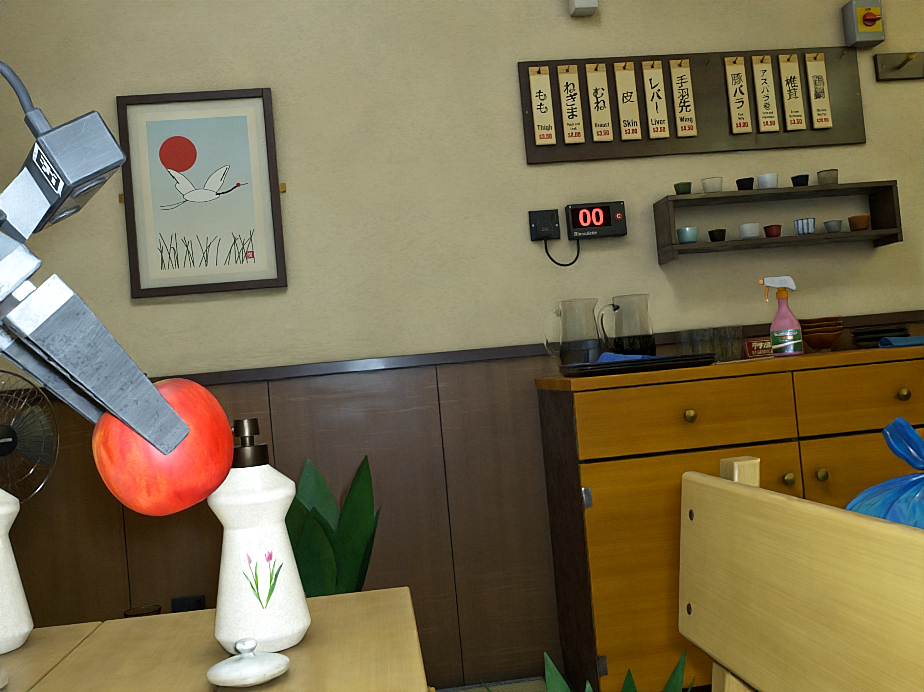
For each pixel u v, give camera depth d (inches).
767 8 107.42
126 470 17.30
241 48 100.21
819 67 106.89
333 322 100.30
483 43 103.34
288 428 99.34
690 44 106.16
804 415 87.57
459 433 101.46
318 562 41.51
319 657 25.76
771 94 105.99
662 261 103.22
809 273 106.84
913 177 108.79
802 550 23.23
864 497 79.67
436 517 100.84
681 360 87.48
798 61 107.04
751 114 106.14
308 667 24.94
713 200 102.31
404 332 101.16
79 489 96.61
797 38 107.72
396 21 102.29
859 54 108.56
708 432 86.41
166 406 17.07
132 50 98.86
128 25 98.90
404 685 22.82
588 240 103.93
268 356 99.37
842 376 88.15
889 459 88.40
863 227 103.64
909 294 108.19
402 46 102.27
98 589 96.47
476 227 102.50
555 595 102.05
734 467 30.15
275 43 100.66
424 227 101.83
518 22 103.90
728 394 86.77
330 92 101.16
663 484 85.73
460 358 101.29
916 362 89.08
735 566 27.02
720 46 106.58
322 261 100.40
